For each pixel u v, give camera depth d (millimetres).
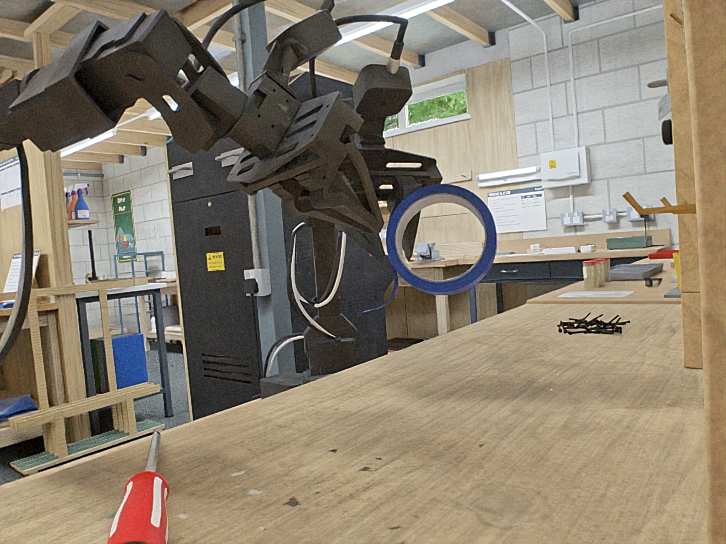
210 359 2172
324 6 431
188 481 348
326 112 345
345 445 393
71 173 7118
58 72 335
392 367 628
